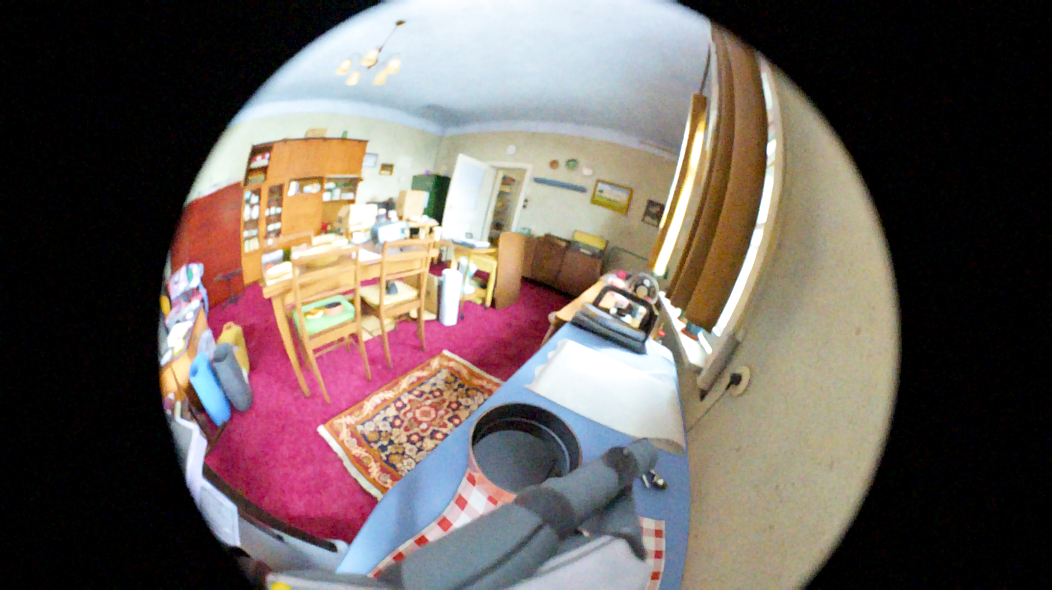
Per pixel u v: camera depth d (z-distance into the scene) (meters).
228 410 0.442
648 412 0.384
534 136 3.074
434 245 3.377
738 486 0.248
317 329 0.856
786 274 0.294
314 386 1.031
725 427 0.397
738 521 0.188
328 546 0.317
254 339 1.003
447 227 3.650
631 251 3.276
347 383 1.172
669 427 0.320
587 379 0.429
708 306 0.352
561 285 3.542
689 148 1.030
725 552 0.161
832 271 0.126
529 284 3.901
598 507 0.059
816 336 0.176
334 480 0.667
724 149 0.257
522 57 1.083
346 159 2.079
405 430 1.067
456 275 1.891
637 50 0.577
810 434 0.133
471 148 3.621
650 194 2.768
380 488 0.744
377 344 1.582
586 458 0.273
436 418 1.205
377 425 1.021
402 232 1.409
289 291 0.682
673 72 0.678
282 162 1.074
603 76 1.198
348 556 0.091
